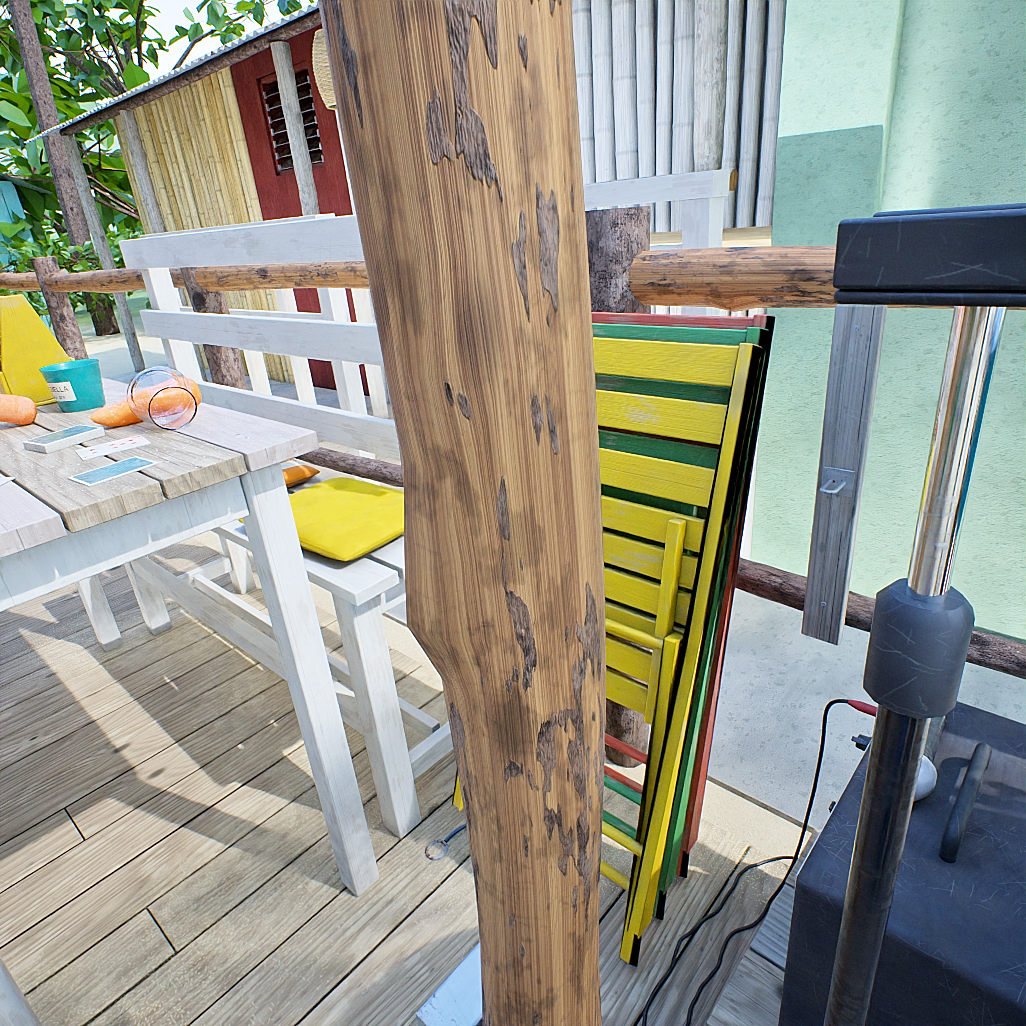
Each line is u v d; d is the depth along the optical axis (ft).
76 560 2.701
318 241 4.402
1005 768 2.664
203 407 3.808
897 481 6.099
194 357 11.411
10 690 6.636
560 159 0.679
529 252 0.687
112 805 5.153
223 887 4.422
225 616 5.722
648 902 3.429
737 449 3.047
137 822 4.981
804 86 5.354
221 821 4.923
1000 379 5.313
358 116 0.665
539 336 0.722
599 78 9.491
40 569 2.614
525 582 0.848
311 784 5.178
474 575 0.851
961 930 2.113
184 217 19.489
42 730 6.036
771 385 6.394
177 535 2.980
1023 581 5.707
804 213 5.679
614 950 3.832
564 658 0.912
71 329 10.690
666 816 3.360
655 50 9.189
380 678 4.171
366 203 0.707
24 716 6.243
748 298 3.277
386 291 0.739
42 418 3.899
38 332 4.130
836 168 5.407
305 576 3.458
